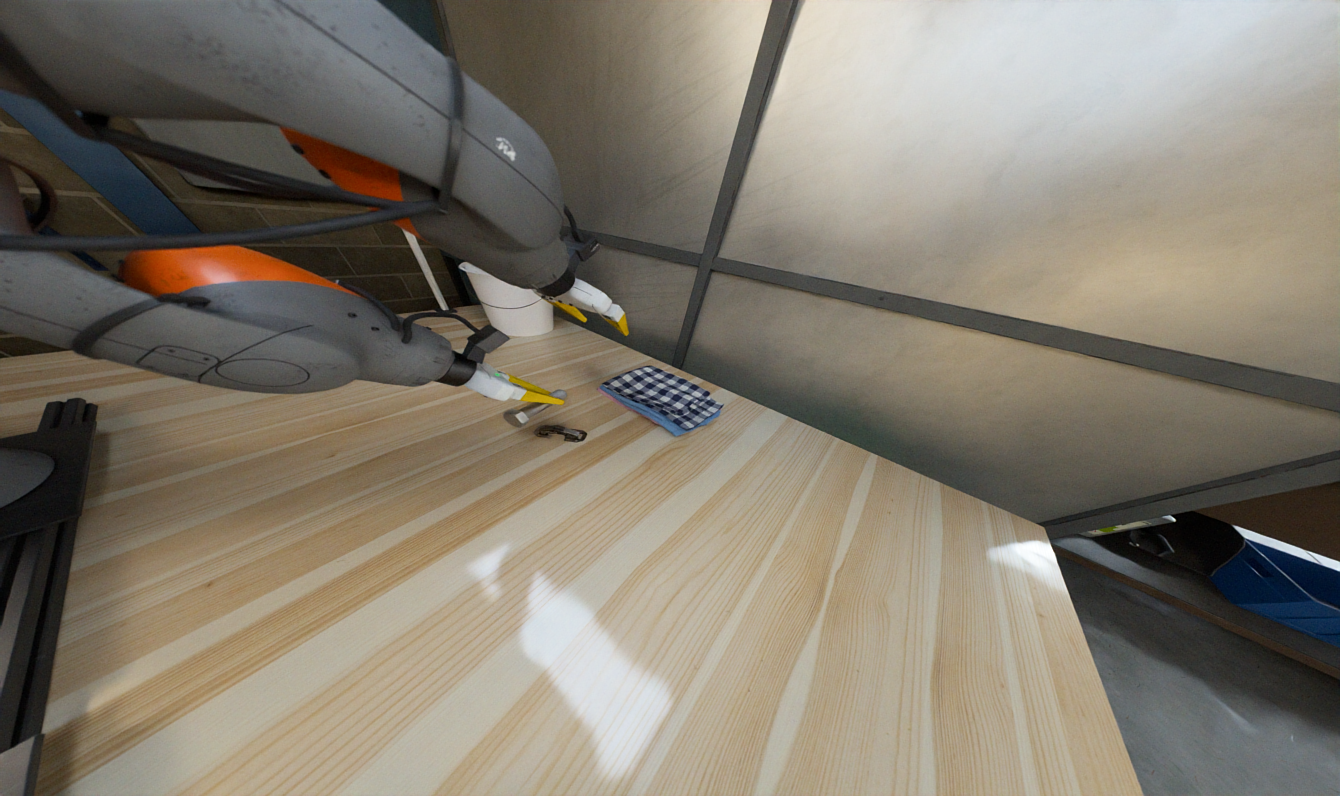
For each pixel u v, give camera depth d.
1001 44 0.378
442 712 0.270
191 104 0.114
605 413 0.687
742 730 0.284
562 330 1.086
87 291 0.158
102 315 0.163
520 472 0.512
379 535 0.395
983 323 0.529
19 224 0.151
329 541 0.381
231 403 0.567
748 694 0.306
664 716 0.285
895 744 0.288
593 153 0.800
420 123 0.144
